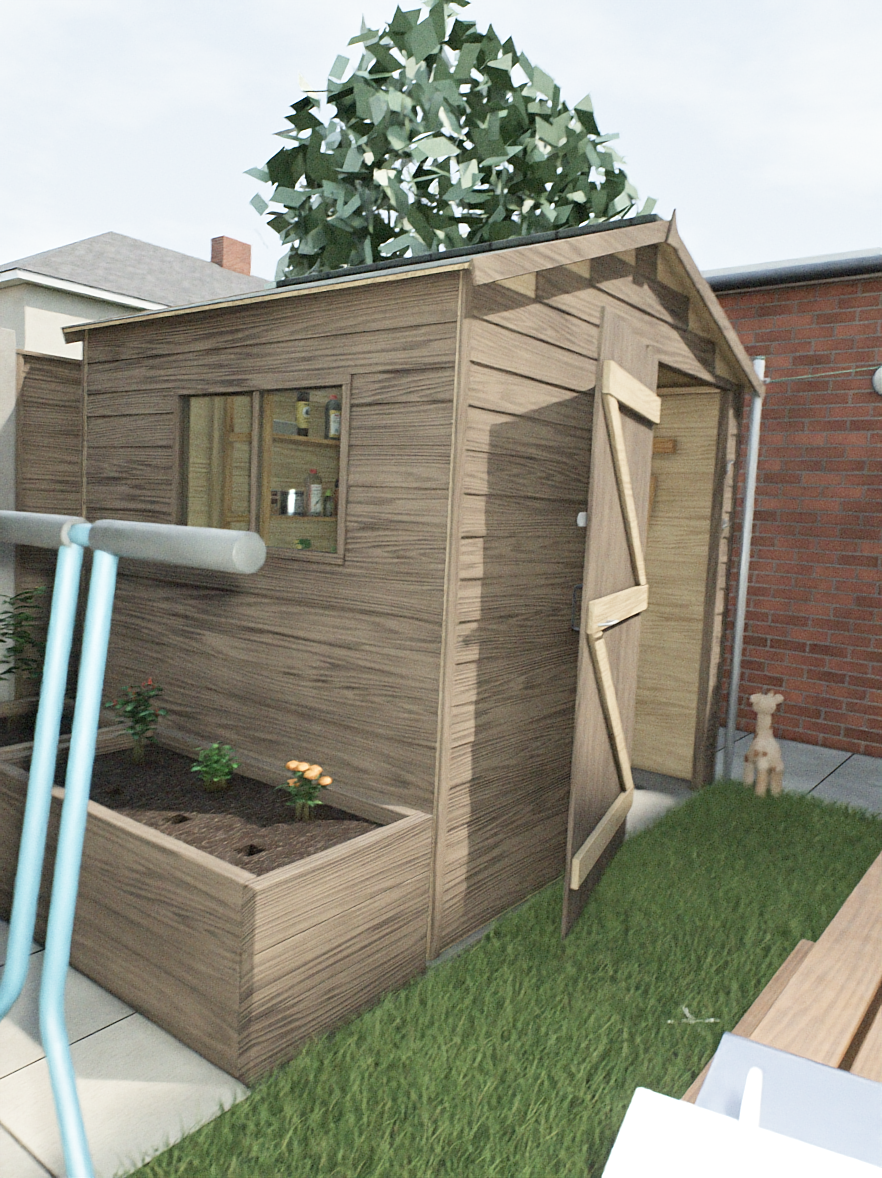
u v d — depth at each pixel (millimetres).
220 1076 1890
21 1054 1930
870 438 4728
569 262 2503
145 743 2988
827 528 4881
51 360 3407
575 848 2550
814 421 4901
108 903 2173
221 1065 1914
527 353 2518
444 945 2449
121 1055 1944
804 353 4920
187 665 3046
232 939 1872
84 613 3449
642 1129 462
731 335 3580
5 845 2500
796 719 5025
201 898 1935
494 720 2553
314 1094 1819
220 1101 1812
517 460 2530
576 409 2776
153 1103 1796
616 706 2851
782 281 4839
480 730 2497
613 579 2738
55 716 744
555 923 2643
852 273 4621
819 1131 760
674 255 3182
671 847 3226
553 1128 1749
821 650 4926
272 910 1862
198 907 1943
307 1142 1710
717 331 3595
